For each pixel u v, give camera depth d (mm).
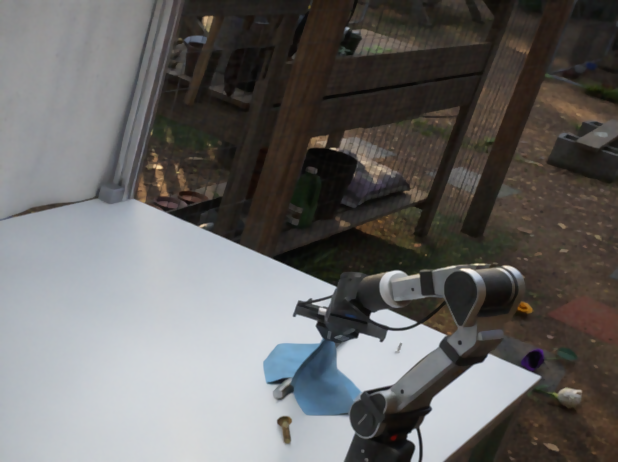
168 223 2526
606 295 5045
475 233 5357
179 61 3709
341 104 3878
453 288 1522
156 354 1944
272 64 3363
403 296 1628
